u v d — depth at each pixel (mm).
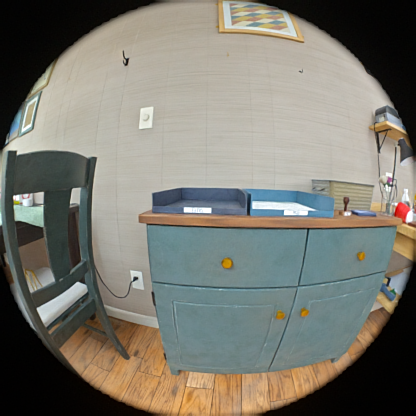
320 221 444
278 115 779
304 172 806
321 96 730
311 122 763
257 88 767
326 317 494
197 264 505
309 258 472
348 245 454
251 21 672
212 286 511
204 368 579
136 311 1015
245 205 489
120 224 934
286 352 531
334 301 483
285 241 472
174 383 582
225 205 652
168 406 429
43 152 311
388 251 436
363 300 471
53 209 391
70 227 846
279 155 808
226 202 737
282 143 798
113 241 954
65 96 862
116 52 789
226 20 687
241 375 640
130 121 851
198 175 858
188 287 520
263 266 488
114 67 808
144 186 891
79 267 539
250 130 805
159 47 768
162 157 863
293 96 752
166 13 710
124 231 937
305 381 505
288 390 479
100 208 935
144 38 761
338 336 503
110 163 893
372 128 679
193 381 605
